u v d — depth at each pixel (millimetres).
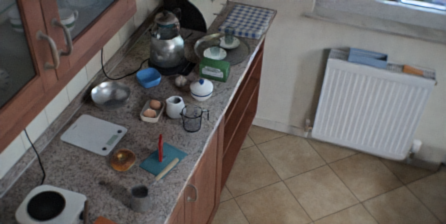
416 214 2848
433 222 2808
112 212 1715
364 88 2755
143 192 1747
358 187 2992
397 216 2835
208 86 2148
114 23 1589
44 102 1324
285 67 3023
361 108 2850
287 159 3155
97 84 2236
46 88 1315
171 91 2223
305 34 2833
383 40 2689
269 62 3042
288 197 2923
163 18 2179
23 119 1254
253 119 3260
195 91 2129
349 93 2814
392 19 2687
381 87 2717
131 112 2111
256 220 2794
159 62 2271
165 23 2173
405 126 2821
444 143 2965
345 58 2727
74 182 1813
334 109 2917
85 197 1690
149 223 1683
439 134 2938
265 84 3158
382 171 3094
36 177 1827
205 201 2372
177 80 2229
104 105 2037
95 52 1519
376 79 2697
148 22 2603
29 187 1791
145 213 1714
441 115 2853
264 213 2831
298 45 2895
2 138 1192
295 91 3110
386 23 2669
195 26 2592
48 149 1936
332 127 3010
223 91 2231
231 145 3073
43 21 1231
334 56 2740
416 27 2644
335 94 2852
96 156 1913
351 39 2752
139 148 1950
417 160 3102
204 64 2257
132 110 2120
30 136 1863
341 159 3167
